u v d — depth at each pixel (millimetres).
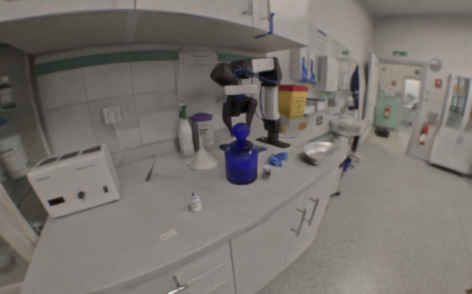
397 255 844
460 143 1522
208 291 423
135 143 682
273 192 481
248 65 512
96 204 374
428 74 1914
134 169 621
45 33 222
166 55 640
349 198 1637
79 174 329
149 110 679
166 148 770
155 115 704
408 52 2084
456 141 1577
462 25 1054
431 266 632
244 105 490
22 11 123
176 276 313
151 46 586
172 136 787
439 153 1880
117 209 387
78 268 197
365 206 1471
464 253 572
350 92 1968
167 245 297
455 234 769
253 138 987
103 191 382
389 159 2513
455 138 1590
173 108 747
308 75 1187
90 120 529
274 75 691
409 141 2575
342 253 1006
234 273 477
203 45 724
